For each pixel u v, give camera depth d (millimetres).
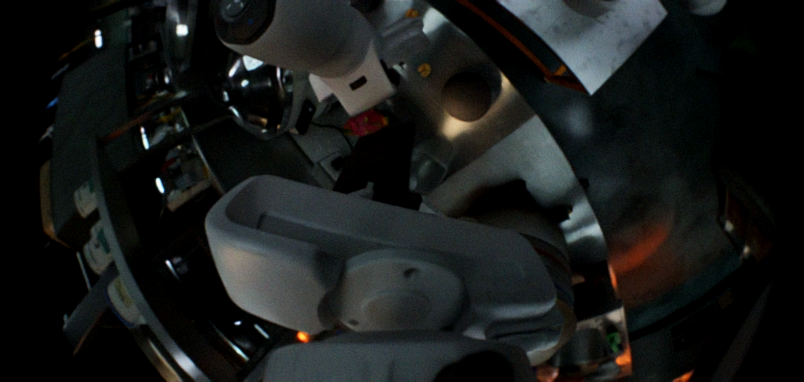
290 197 106
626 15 211
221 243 57
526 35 851
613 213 1042
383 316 83
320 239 90
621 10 210
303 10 96
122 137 280
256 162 666
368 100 229
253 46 96
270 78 369
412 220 124
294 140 823
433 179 615
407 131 270
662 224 831
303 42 119
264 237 63
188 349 179
